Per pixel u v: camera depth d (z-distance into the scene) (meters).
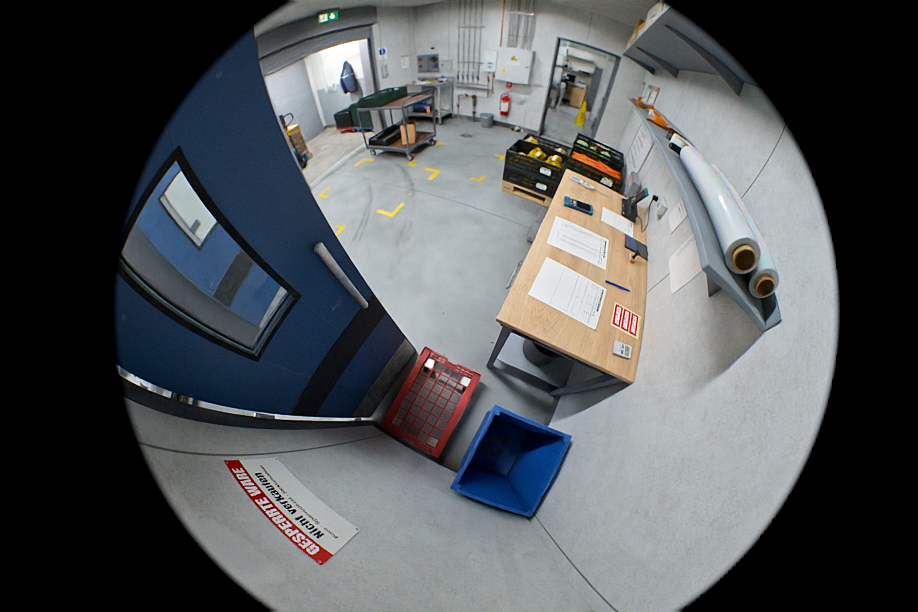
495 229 2.194
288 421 0.607
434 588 0.213
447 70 2.565
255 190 0.261
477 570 0.326
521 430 1.464
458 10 1.246
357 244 2.081
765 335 0.197
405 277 1.934
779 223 0.141
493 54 2.015
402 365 1.552
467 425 1.477
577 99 4.554
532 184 2.217
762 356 0.194
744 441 0.159
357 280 0.736
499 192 2.451
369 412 1.384
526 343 1.378
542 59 1.898
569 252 0.952
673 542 0.155
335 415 0.978
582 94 4.311
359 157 2.867
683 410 0.405
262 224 0.319
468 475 1.044
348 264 0.656
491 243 2.116
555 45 1.566
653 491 0.335
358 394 1.130
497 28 1.537
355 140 3.212
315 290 0.573
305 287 0.530
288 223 0.385
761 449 0.102
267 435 0.427
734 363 0.282
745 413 0.192
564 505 0.659
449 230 2.167
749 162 0.205
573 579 0.287
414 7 1.151
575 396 1.234
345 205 2.342
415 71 2.647
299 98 2.453
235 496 0.140
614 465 0.565
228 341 0.330
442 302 1.849
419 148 2.915
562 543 0.481
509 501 0.846
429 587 0.212
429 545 0.389
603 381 0.896
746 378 0.227
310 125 3.295
